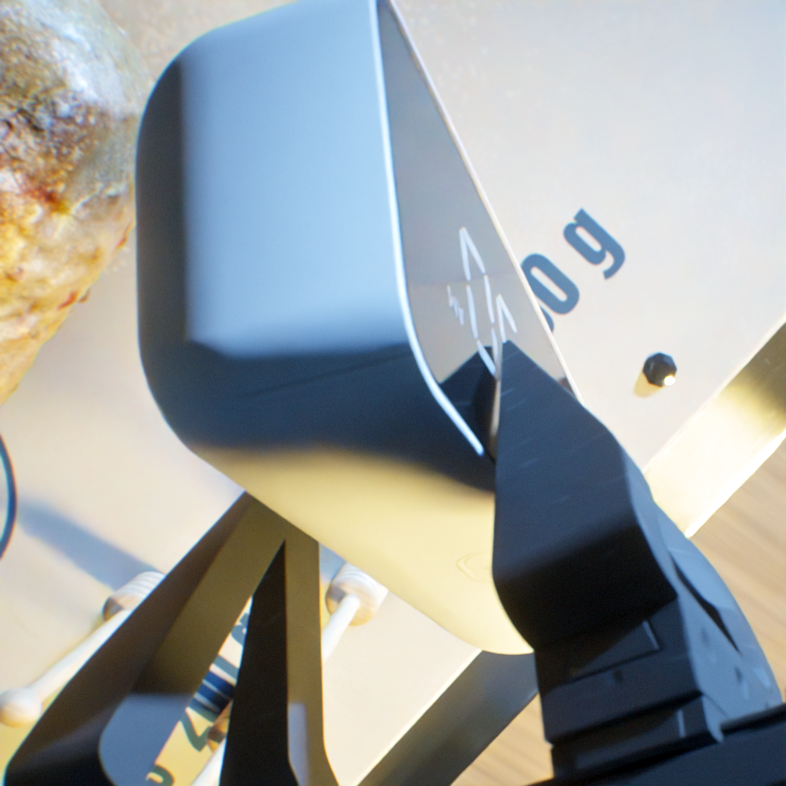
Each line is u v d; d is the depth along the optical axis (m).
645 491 0.119
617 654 0.110
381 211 0.123
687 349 0.361
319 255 0.124
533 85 0.329
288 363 0.123
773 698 0.140
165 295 0.130
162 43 0.323
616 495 0.112
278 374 0.123
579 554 0.109
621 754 0.105
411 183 0.136
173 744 0.418
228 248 0.127
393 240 0.122
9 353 0.280
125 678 0.145
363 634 0.401
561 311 0.355
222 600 0.163
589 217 0.344
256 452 0.133
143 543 0.386
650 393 0.367
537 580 0.111
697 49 0.326
